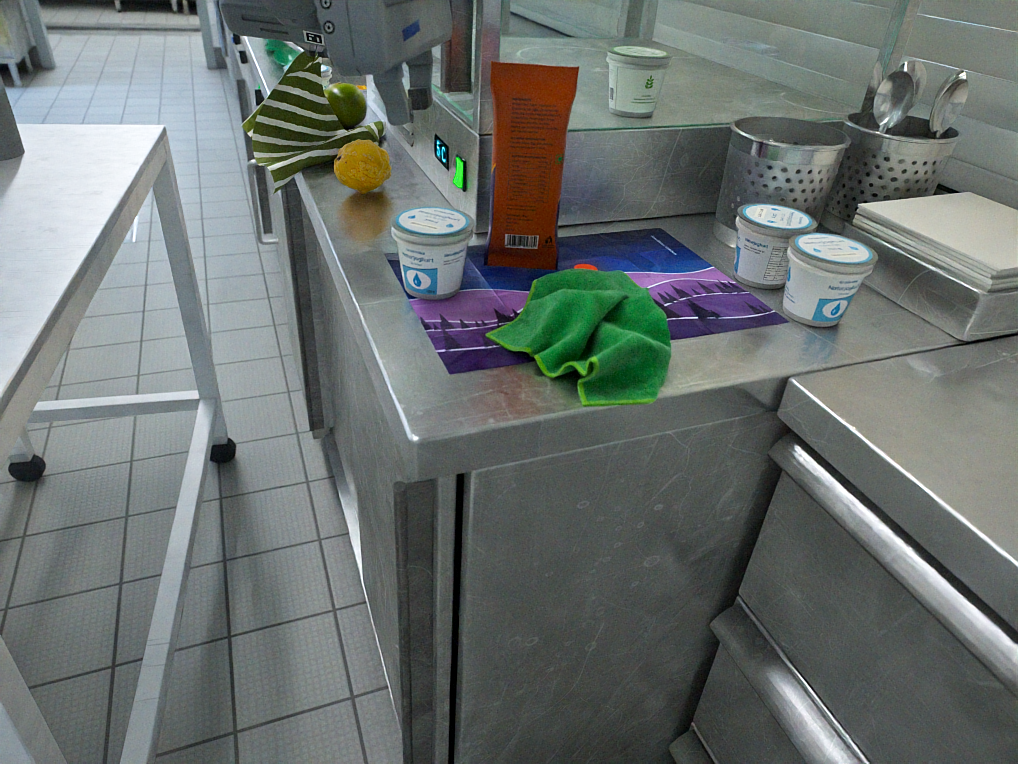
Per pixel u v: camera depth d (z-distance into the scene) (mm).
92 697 1267
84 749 1192
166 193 1398
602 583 674
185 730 1227
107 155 1199
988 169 973
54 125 1318
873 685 591
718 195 899
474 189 783
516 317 651
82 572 1489
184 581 1251
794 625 672
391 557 873
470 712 715
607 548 647
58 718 1233
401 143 1070
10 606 1412
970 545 460
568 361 583
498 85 630
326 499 1707
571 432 546
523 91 630
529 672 713
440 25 618
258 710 1264
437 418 519
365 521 1087
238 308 2446
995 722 491
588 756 861
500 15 690
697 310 684
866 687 598
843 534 596
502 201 682
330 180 928
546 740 802
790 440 611
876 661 583
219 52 5455
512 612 648
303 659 1351
